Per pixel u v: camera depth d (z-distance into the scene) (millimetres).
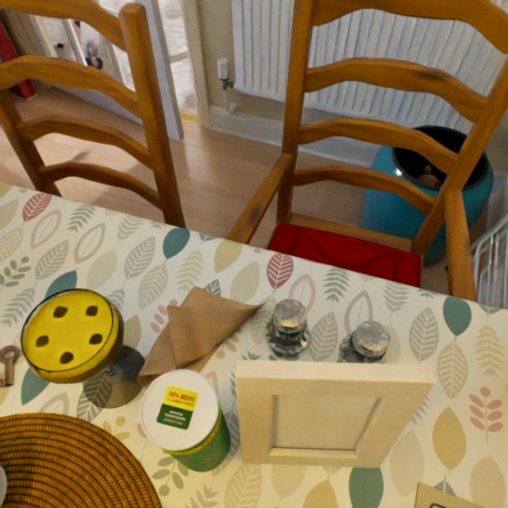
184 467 483
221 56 1660
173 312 534
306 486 471
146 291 612
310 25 714
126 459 484
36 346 408
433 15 664
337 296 601
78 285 619
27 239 666
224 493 468
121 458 484
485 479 473
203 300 588
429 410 515
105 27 661
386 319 581
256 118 1840
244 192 1748
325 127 870
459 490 467
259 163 1841
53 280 624
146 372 515
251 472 479
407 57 1333
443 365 545
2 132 1976
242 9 1393
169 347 543
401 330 572
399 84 763
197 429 340
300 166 1828
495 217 1599
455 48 1255
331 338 568
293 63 769
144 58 669
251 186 1766
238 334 573
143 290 613
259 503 462
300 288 609
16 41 1968
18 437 499
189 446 331
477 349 556
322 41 1388
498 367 543
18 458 486
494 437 497
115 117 2026
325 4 690
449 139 1431
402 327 574
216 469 481
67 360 399
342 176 962
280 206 1070
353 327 576
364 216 1484
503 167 1615
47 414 513
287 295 603
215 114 1898
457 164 828
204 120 1948
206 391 357
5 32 1870
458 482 472
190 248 650
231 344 565
